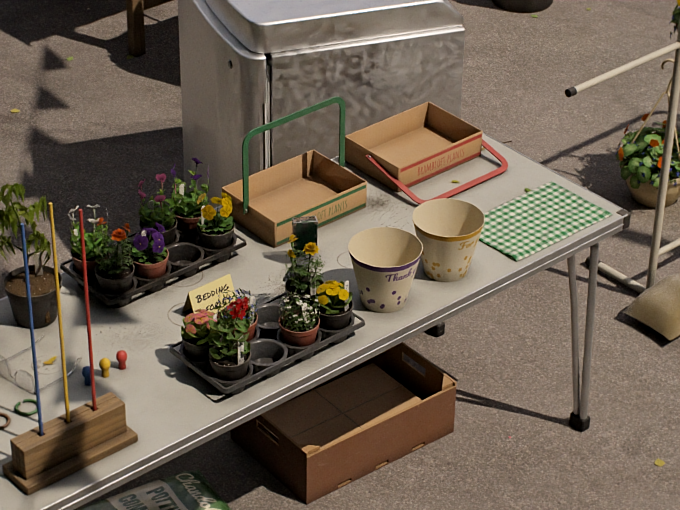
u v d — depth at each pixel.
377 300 4.303
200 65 5.342
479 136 4.902
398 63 5.159
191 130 5.612
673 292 5.468
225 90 5.177
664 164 5.355
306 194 4.758
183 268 4.393
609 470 4.954
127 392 4.066
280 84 5.070
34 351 3.675
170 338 4.236
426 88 5.234
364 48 5.097
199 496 4.684
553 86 6.754
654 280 5.578
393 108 5.233
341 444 4.799
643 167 5.924
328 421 4.989
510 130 6.479
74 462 3.834
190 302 4.312
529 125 6.510
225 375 4.027
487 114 6.572
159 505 4.642
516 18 7.215
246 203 4.571
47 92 6.659
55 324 4.275
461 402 5.190
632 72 6.854
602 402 5.199
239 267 4.482
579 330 5.486
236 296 4.153
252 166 5.192
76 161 6.258
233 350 3.995
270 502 4.826
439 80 5.234
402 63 5.163
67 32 7.058
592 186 6.172
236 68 5.066
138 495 4.687
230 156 5.268
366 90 5.171
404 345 5.124
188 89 5.565
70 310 4.322
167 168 6.229
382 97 5.201
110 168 6.223
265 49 5.014
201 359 4.098
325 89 5.126
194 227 4.523
